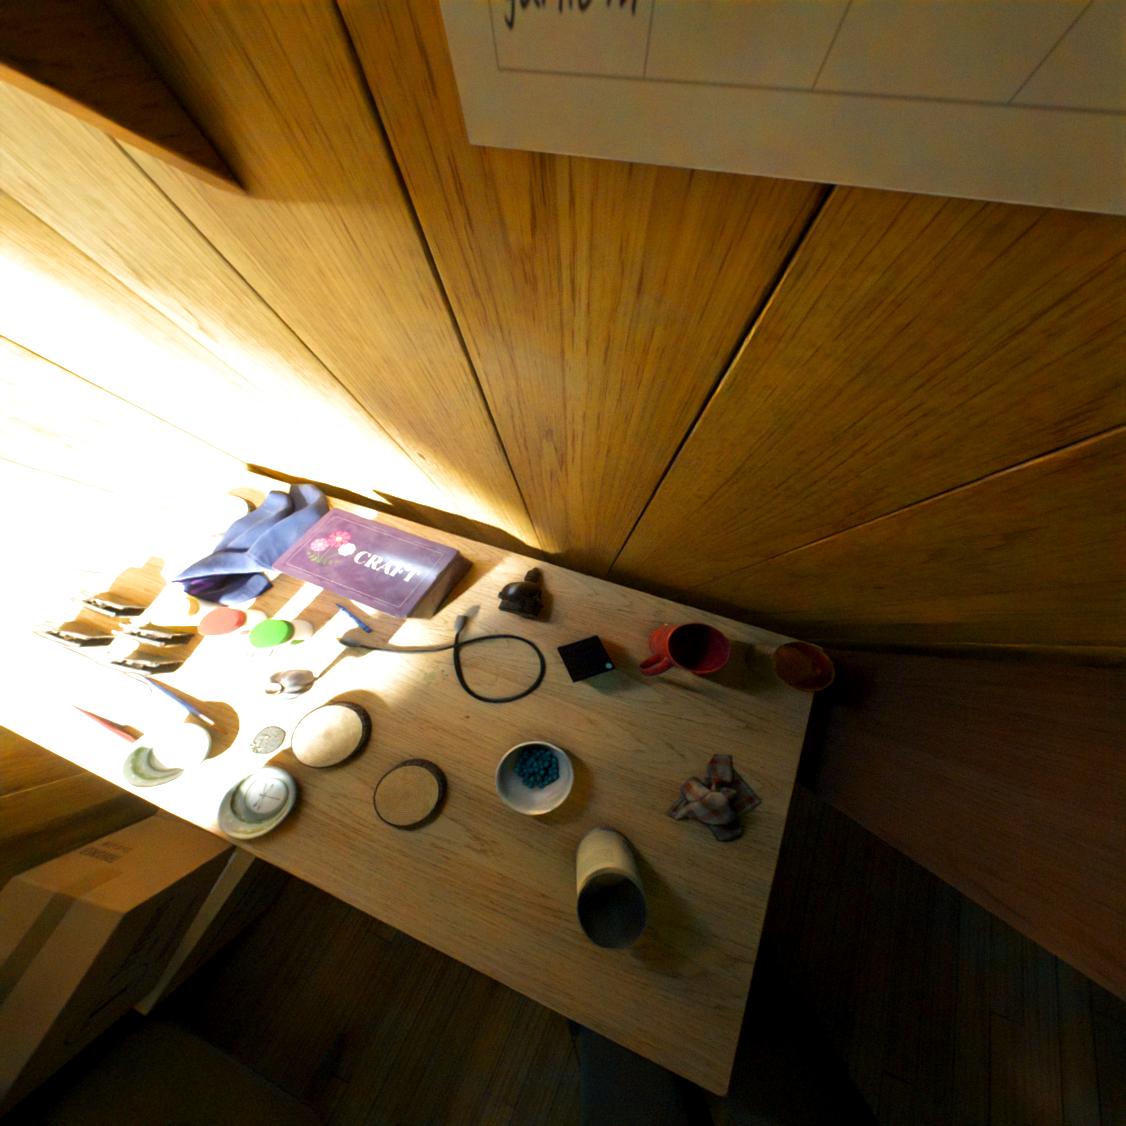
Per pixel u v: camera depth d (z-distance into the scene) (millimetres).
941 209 72
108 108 87
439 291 132
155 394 399
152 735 399
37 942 530
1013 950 826
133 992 600
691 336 117
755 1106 488
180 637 472
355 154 97
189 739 411
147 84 91
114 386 423
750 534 249
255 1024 792
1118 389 92
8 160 138
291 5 73
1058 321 83
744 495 201
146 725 427
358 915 871
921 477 144
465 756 407
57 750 417
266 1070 761
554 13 61
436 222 107
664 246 94
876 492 162
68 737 421
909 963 819
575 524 359
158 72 93
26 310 282
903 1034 771
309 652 464
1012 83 54
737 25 56
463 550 529
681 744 410
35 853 645
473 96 74
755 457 166
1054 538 153
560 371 152
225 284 169
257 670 455
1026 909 228
